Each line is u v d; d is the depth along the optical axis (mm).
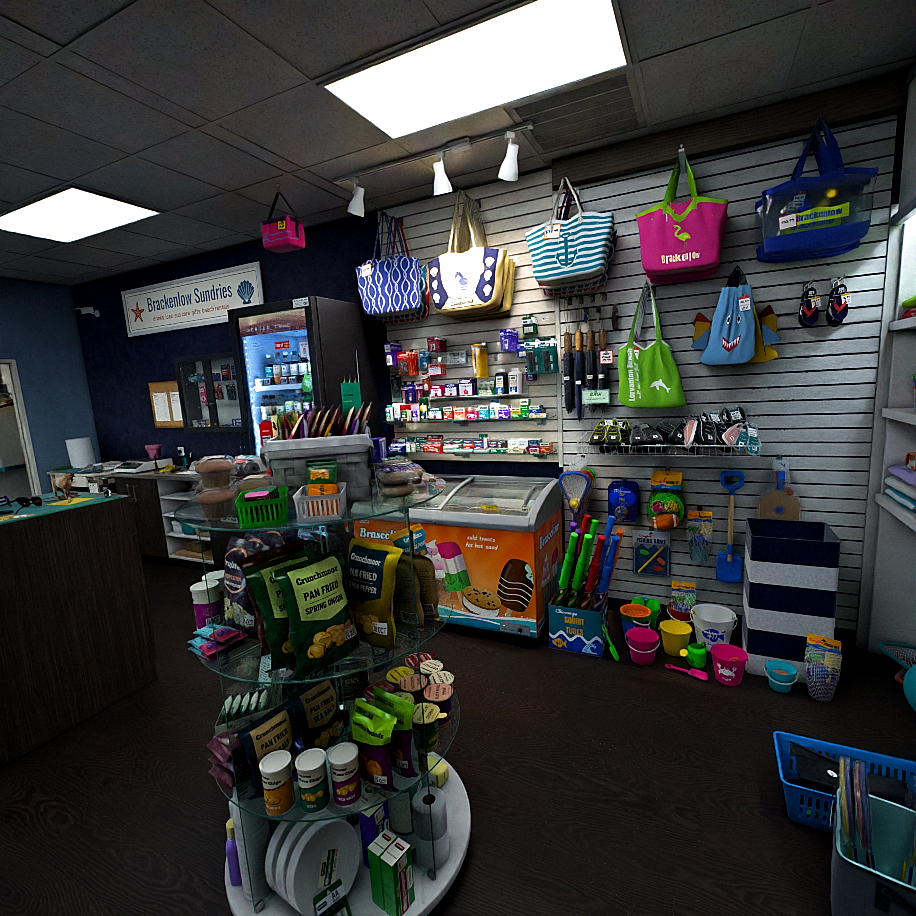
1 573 2183
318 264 3898
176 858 1719
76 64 1886
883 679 2458
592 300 3036
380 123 2416
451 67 2020
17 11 1622
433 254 3442
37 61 1855
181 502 4792
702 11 1800
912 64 2203
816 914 1429
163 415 5012
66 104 2133
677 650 2741
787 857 1599
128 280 4916
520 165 3005
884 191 2390
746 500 2861
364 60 1950
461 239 3196
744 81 2259
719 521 2942
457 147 2653
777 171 2544
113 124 2307
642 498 3112
